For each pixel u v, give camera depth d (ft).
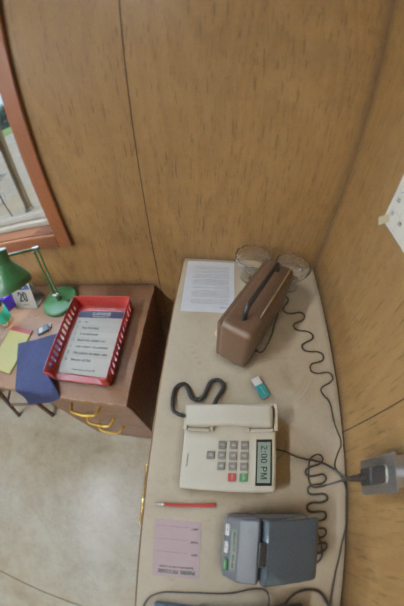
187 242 2.798
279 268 2.131
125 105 1.433
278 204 2.268
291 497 1.741
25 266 3.105
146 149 1.825
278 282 2.101
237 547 1.304
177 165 1.976
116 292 3.378
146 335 3.348
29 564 3.268
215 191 2.210
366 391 1.711
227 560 1.321
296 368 2.290
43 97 1.210
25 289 3.027
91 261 3.079
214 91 1.349
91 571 3.407
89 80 1.175
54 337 3.010
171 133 1.694
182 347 2.384
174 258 3.022
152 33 0.880
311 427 2.018
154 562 1.482
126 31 0.836
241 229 2.590
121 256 3.009
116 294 3.360
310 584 1.372
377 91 1.045
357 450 1.716
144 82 1.264
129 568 3.518
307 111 1.403
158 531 1.608
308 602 1.291
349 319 2.056
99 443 4.697
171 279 3.349
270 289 2.058
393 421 1.336
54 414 4.935
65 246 2.781
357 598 1.110
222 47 1.005
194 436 1.892
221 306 2.627
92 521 3.921
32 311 3.237
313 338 2.454
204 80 1.266
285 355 2.355
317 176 1.928
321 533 1.582
